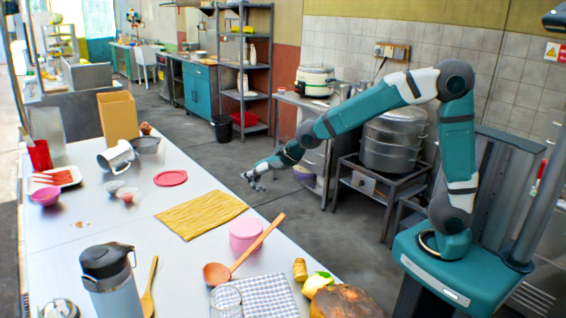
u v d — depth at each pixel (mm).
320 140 812
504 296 712
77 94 2654
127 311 531
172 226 986
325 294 659
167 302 728
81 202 1088
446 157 722
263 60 3977
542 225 714
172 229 974
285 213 2609
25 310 1595
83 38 8822
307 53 3346
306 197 2856
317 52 3231
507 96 1987
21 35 8469
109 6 8974
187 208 1083
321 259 2129
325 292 668
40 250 849
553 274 1364
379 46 2586
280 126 4037
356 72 2915
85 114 2781
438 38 2252
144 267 826
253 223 931
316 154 2522
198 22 5086
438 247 834
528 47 1811
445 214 770
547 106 1811
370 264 2103
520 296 1513
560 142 643
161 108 5288
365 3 2651
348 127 764
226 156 3604
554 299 1374
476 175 717
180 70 5216
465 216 759
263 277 715
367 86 2512
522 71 1876
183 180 1256
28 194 1078
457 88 648
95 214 1028
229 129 3899
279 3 3488
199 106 4477
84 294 726
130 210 1062
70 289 735
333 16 2956
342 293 661
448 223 771
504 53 1932
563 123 635
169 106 5417
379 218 2601
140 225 990
